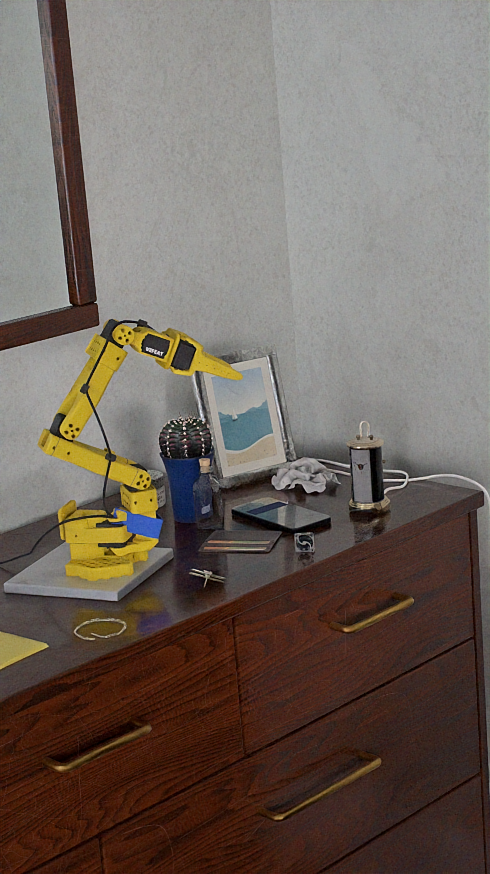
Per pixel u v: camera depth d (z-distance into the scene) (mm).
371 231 2609
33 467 2422
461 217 2477
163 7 2485
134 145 2479
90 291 2420
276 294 2740
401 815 2356
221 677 2053
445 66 2431
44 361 2411
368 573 2232
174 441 2304
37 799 1863
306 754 2189
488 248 2456
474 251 2475
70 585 2089
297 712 2165
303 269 2734
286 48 2642
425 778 2386
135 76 2463
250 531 2273
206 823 2068
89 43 2394
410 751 2352
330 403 2764
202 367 2079
